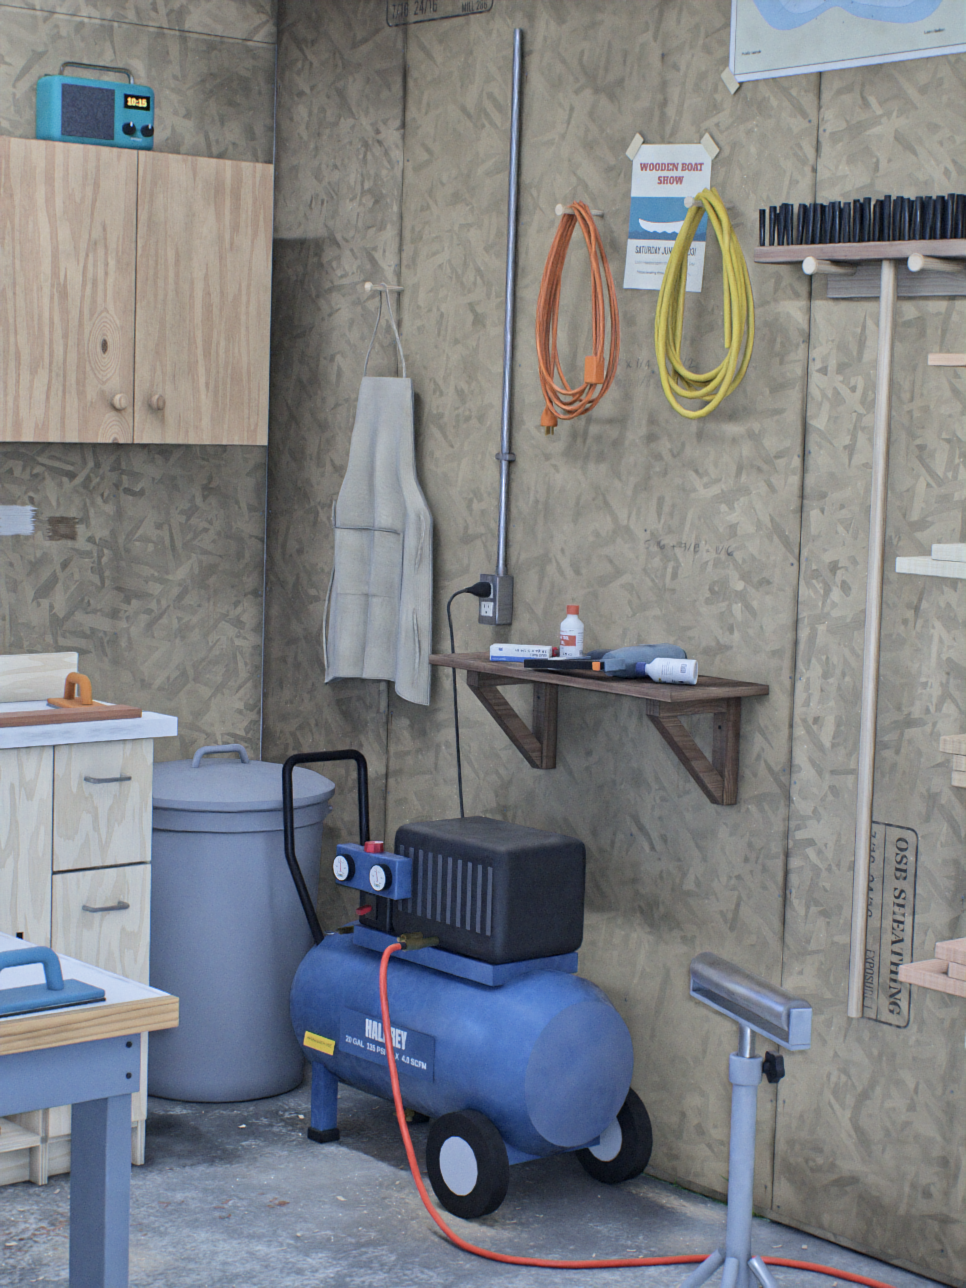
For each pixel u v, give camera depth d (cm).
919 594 436.1
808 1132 461.3
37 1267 433.0
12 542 544.5
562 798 510.5
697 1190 486.2
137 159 522.0
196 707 579.9
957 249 416.2
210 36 565.4
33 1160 479.1
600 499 498.2
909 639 438.2
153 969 535.3
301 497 576.4
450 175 530.5
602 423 496.9
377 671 545.3
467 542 530.8
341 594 551.6
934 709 434.5
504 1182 459.9
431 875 481.8
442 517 536.9
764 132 460.2
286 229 576.9
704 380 464.9
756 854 468.8
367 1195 477.7
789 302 457.1
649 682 462.1
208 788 528.5
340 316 562.2
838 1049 454.8
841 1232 455.9
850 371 446.4
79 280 515.1
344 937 510.8
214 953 531.3
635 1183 490.3
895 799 442.1
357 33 553.4
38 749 466.5
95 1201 316.4
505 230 517.4
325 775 573.3
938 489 431.9
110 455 558.6
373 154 550.7
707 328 473.5
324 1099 509.5
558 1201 477.7
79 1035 302.8
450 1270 437.8
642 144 485.1
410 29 539.0
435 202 534.7
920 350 433.8
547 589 511.6
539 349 496.2
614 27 489.9
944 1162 436.6
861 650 446.9
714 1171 480.6
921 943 438.7
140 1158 492.3
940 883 434.9
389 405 540.1
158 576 569.8
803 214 442.9
